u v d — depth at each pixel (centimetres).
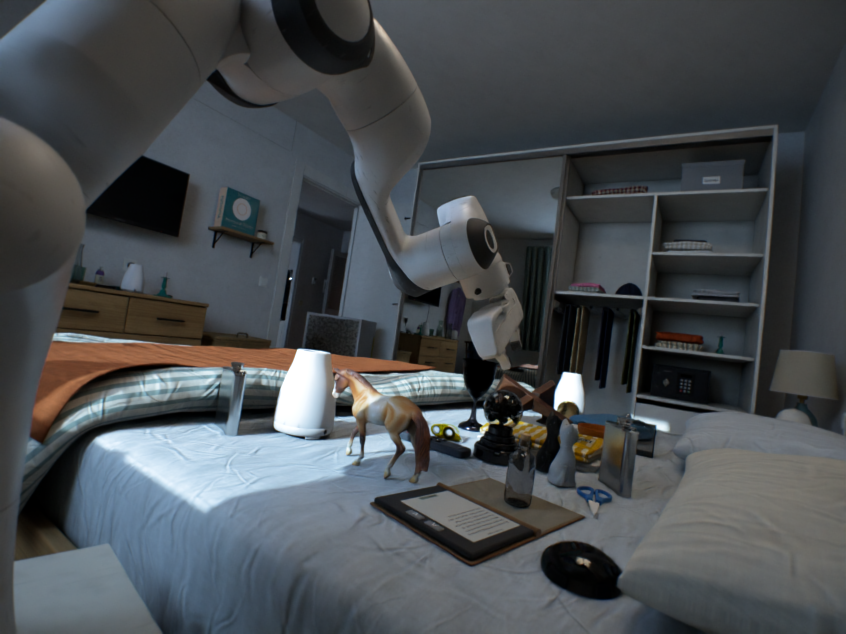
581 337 293.5
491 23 226.3
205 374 84.4
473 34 236.7
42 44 27.6
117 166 34.9
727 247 290.0
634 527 59.4
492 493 65.1
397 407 66.1
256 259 351.7
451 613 35.6
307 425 81.3
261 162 347.3
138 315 236.8
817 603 28.6
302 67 41.2
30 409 29.8
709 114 275.8
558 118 309.8
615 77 254.7
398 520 51.3
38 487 74.8
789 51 210.8
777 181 281.0
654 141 261.9
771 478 45.1
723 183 252.6
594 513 61.8
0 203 20.4
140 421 77.4
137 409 72.9
